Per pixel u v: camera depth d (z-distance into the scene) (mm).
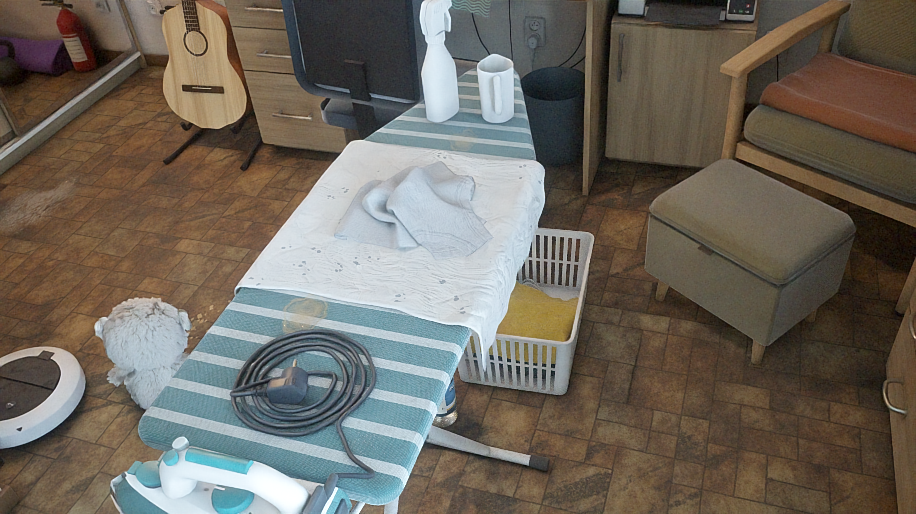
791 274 1923
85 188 3124
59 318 2546
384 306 1131
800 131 2239
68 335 2481
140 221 2921
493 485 1942
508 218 1260
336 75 2238
